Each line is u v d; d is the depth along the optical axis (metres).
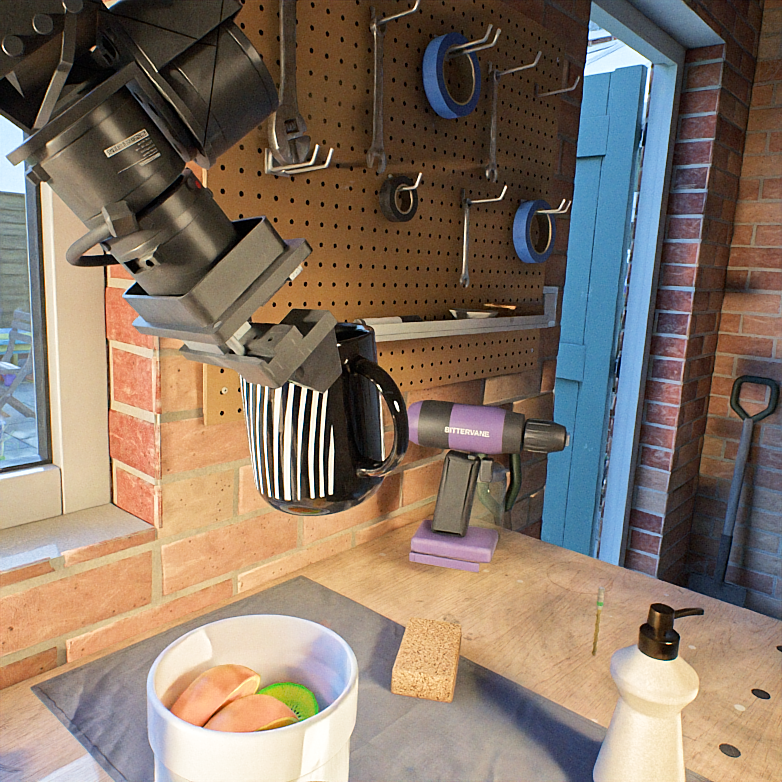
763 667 0.777
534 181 1.248
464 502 0.905
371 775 0.582
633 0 1.710
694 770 0.609
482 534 0.933
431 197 1.029
